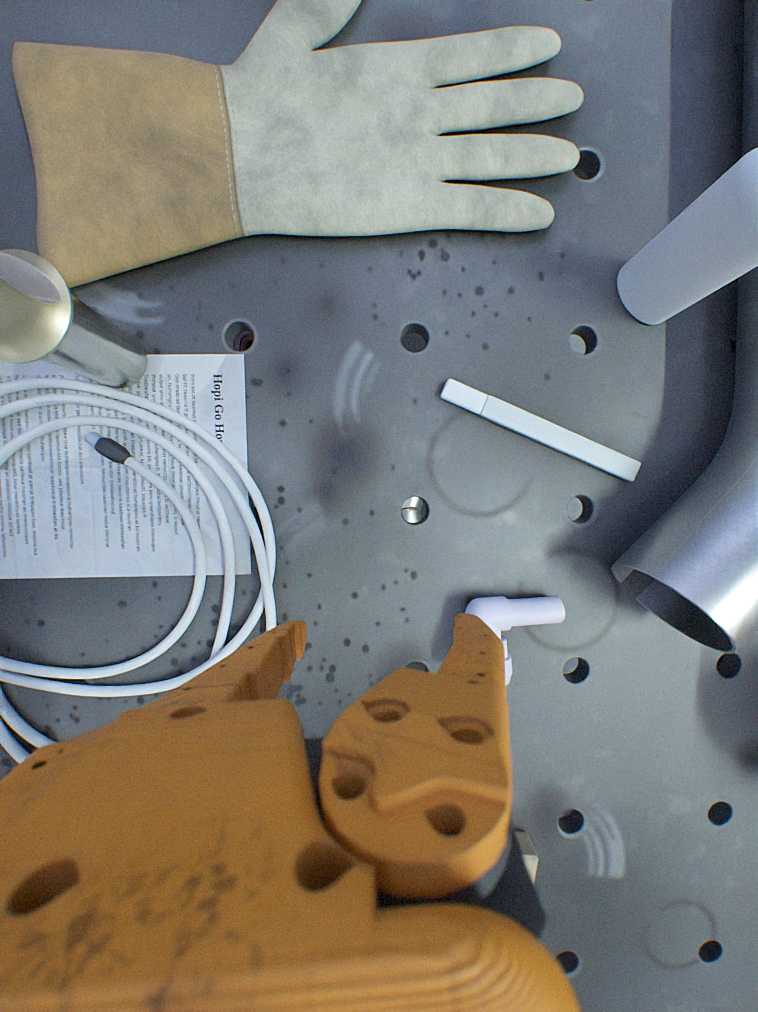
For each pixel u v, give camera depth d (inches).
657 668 8.74
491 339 8.15
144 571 8.12
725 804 9.20
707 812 9.00
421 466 8.25
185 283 7.84
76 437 7.91
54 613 8.13
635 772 8.86
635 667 8.71
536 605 7.95
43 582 8.08
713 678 8.81
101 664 8.23
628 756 8.83
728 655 9.14
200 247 7.51
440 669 3.05
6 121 7.52
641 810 8.93
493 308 8.12
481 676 2.92
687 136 8.07
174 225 7.23
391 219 7.56
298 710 8.46
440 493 8.30
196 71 7.11
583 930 9.04
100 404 7.69
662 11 7.89
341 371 8.05
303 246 7.89
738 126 8.10
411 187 7.46
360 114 7.40
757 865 9.14
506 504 8.37
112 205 7.22
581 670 8.94
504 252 8.06
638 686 8.74
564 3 7.81
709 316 8.31
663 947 9.17
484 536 8.40
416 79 7.41
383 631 8.43
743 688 8.85
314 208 7.42
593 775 8.83
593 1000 9.18
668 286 7.08
